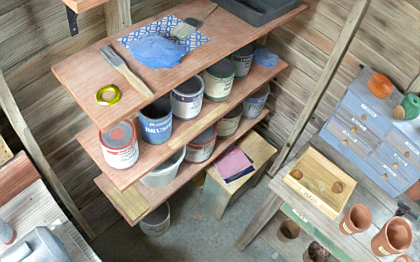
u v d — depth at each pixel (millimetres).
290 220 1592
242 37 892
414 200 1085
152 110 1032
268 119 1908
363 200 1074
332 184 1077
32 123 932
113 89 708
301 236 1634
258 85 1235
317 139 1223
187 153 1320
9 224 829
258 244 1799
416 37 955
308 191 1026
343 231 976
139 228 1780
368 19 1084
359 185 1112
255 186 2035
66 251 726
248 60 1170
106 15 869
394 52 1072
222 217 1883
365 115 989
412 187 1067
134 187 1273
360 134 1054
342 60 1296
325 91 1453
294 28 1394
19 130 785
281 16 996
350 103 1019
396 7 956
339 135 1136
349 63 1275
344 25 1095
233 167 1563
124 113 681
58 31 792
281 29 1451
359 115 1015
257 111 1516
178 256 1708
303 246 1599
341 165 1160
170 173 1183
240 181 1535
